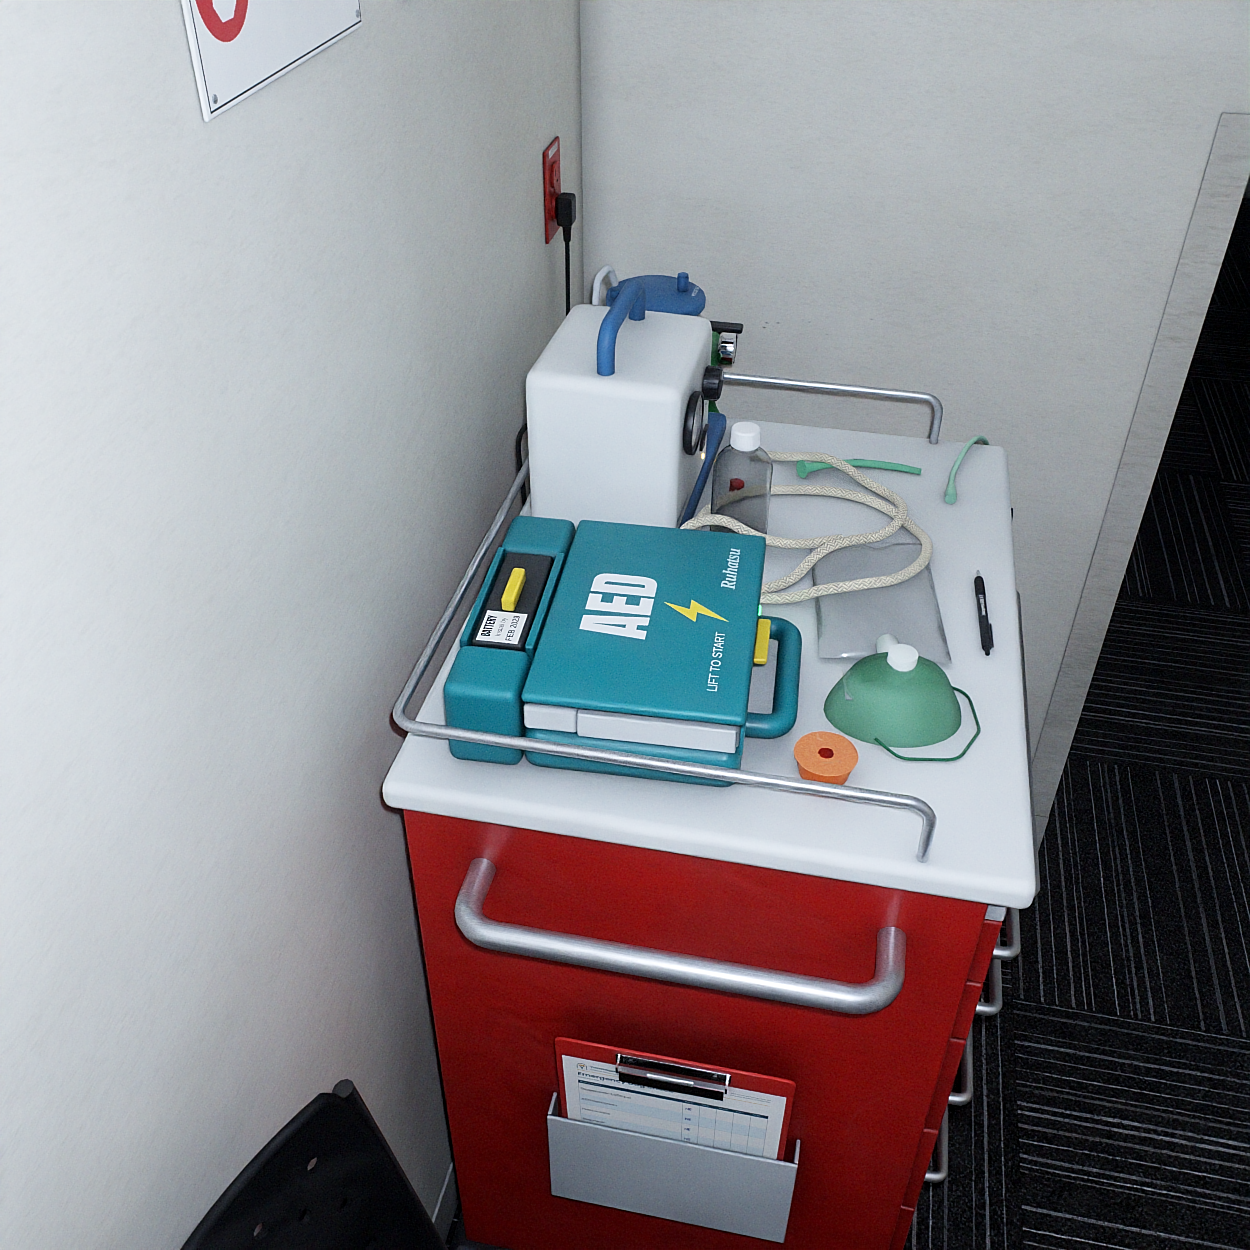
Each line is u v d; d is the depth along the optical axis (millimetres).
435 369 1229
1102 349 1719
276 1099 1075
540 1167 1415
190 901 872
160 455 757
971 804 1038
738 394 1873
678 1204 1342
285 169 866
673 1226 1434
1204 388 3802
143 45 685
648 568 1153
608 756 989
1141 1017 2041
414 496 1218
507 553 1175
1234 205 1570
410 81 1068
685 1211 1348
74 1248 781
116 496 717
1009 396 1788
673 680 1028
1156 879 2271
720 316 1804
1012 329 1727
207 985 915
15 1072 695
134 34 676
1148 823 2380
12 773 657
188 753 841
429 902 1158
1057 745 2150
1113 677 2721
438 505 1295
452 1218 1766
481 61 1242
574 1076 1222
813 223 1695
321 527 1008
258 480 889
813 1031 1157
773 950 1098
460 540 1387
